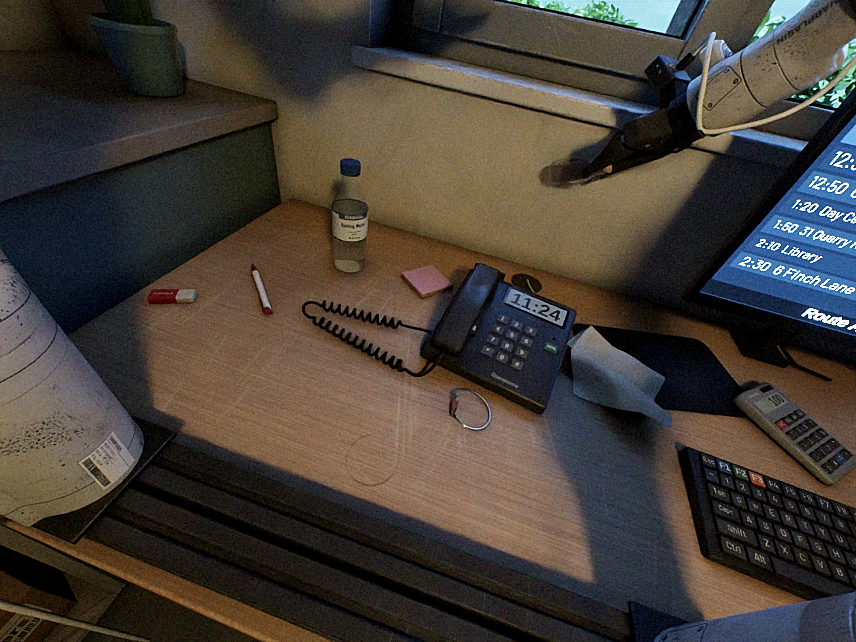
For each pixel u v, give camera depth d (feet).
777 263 1.540
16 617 1.977
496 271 1.893
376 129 2.311
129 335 1.584
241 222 2.510
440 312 2.055
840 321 1.615
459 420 1.482
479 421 1.540
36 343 0.718
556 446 1.509
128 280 1.827
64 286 1.550
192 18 2.205
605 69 2.068
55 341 0.768
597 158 1.743
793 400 1.974
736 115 1.255
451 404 1.569
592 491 1.383
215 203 2.228
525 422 1.575
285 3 2.014
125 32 1.773
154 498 1.018
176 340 1.605
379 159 2.432
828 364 2.291
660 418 1.528
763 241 1.502
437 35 2.247
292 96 2.332
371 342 1.789
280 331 1.746
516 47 2.116
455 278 2.344
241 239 2.285
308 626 0.871
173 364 1.508
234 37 2.205
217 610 0.957
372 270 2.260
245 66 2.297
